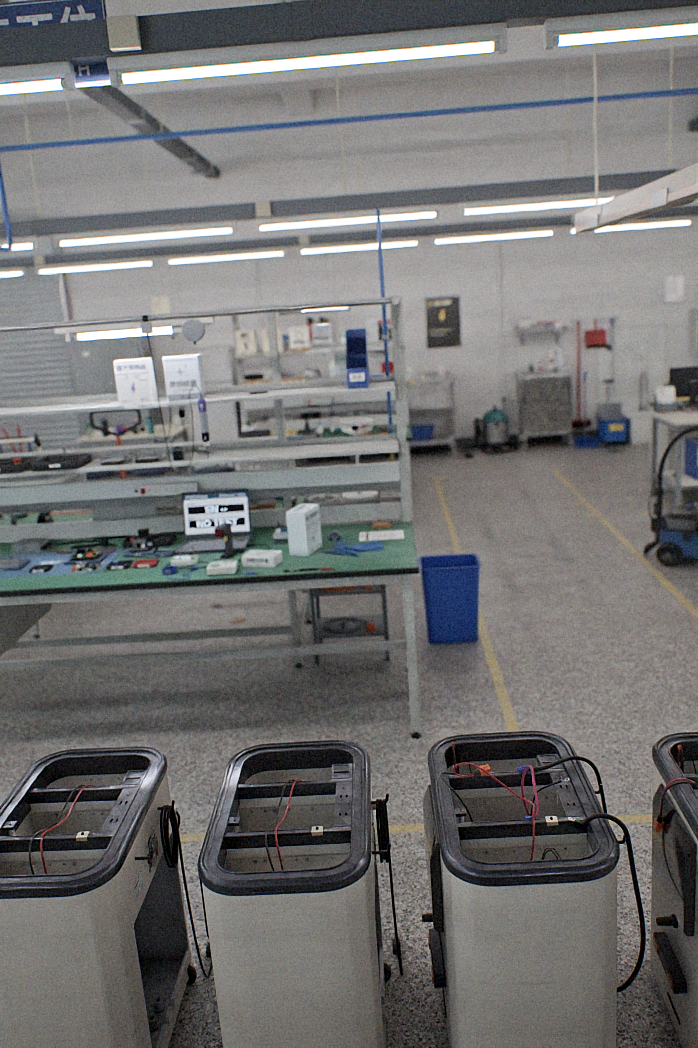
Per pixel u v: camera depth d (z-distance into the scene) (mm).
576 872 1865
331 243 8931
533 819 2058
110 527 4475
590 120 10050
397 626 5235
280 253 8983
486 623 5180
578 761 2280
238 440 4647
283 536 4218
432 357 10772
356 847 2003
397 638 5051
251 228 10473
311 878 1897
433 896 2094
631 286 10484
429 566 5036
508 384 10820
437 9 2659
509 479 9030
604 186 5701
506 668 4547
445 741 2436
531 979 1934
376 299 3721
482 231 8827
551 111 10041
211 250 8964
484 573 6096
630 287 10487
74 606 6032
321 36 2696
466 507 7992
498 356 10741
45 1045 2051
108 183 10404
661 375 10723
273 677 4645
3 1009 2032
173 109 10177
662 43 7790
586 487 8429
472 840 2067
